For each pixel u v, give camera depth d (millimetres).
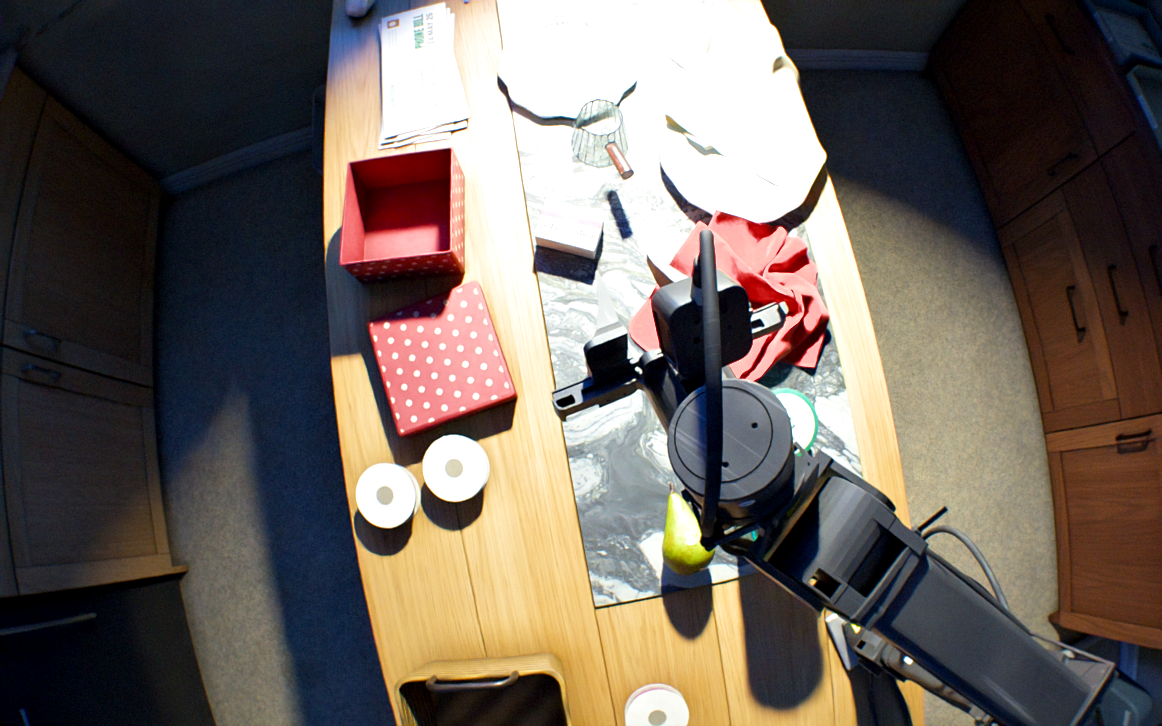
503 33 835
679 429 303
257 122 1444
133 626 1091
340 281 768
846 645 673
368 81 826
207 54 1111
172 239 1583
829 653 681
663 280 452
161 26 954
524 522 715
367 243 773
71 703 762
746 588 699
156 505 1307
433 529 713
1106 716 1051
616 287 762
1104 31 842
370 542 709
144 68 1053
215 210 1597
